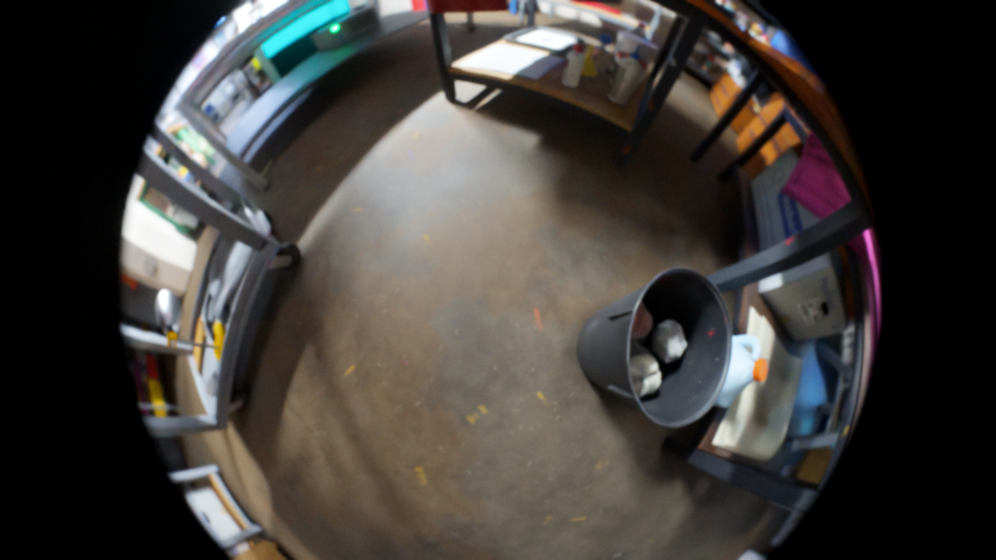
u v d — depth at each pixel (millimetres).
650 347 402
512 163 638
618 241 576
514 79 535
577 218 592
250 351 489
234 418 405
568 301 537
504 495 418
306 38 649
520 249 569
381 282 550
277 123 846
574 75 480
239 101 1844
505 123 688
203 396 251
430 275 554
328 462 419
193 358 292
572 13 1209
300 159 694
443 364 503
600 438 454
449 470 437
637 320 362
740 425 302
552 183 620
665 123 737
